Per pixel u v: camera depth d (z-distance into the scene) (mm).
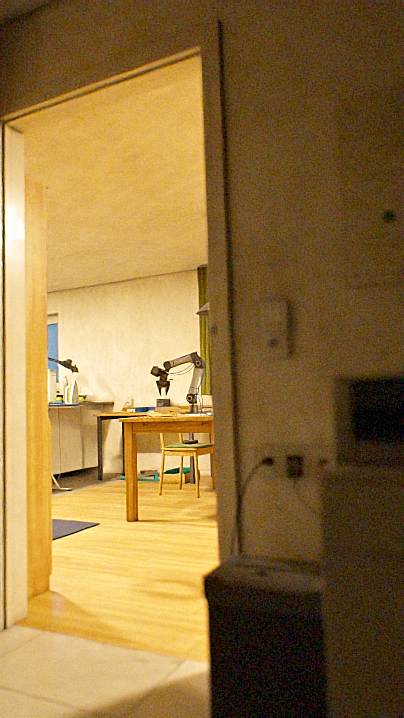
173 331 6596
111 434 6914
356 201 1553
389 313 1506
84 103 2137
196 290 6487
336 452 1135
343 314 1563
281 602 1307
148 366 6726
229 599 1367
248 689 1335
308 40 1659
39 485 2503
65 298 7382
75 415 6523
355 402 1124
